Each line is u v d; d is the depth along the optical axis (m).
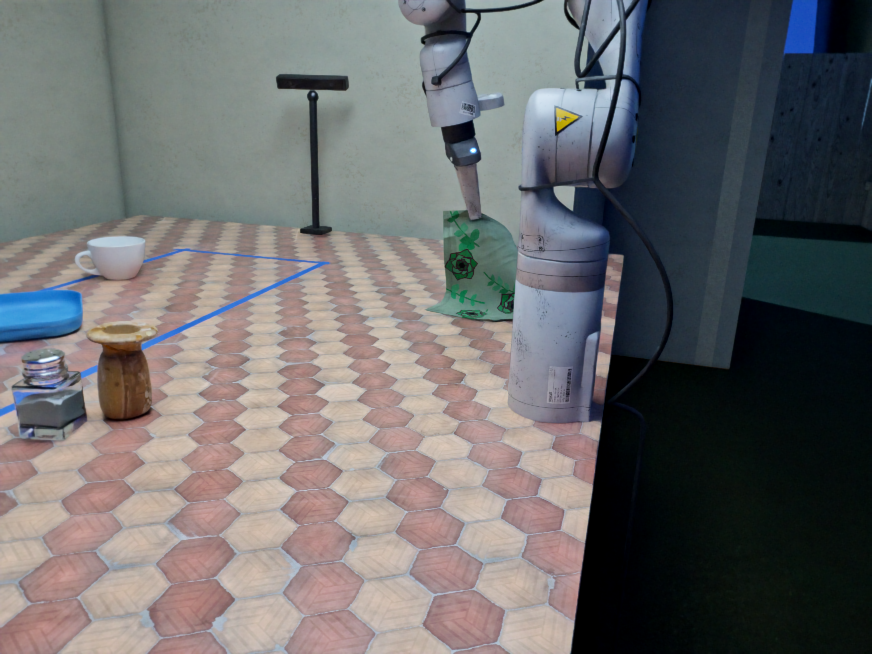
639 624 1.528
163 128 1.879
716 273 2.978
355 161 1.750
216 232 1.684
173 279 1.235
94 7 1.799
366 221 1.789
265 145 1.808
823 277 5.174
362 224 1.795
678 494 2.056
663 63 2.801
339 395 0.768
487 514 0.552
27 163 1.659
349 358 0.880
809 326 3.941
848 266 5.593
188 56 1.797
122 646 0.408
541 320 0.688
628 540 0.783
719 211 2.903
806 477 2.281
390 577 0.475
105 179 1.905
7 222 1.625
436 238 1.749
